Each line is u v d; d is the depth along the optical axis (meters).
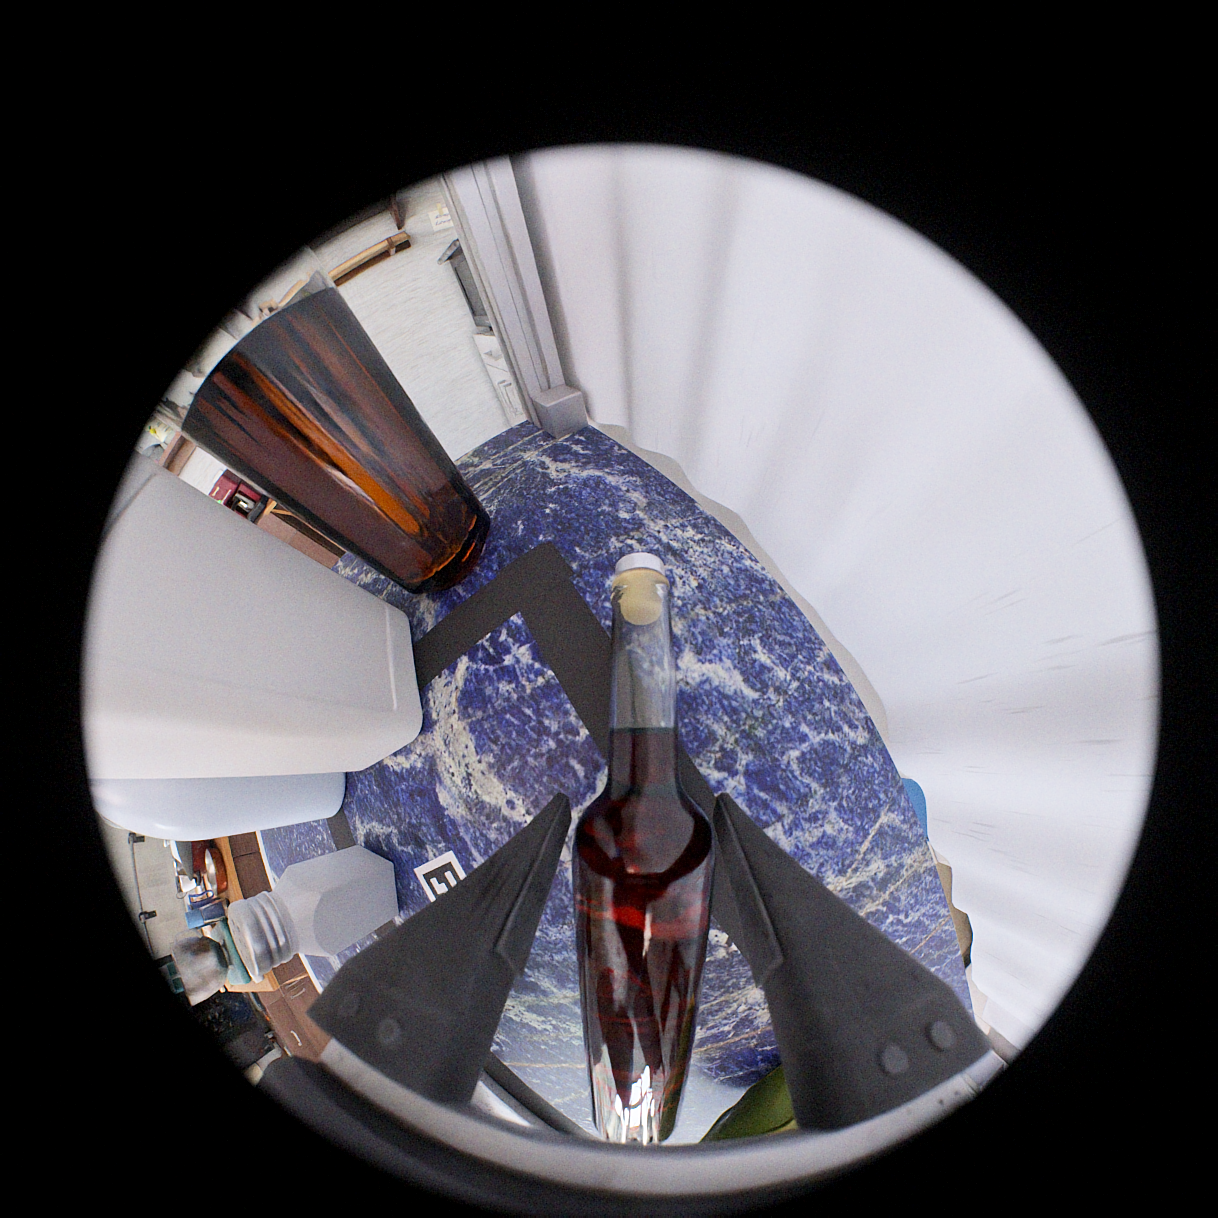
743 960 0.099
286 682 0.059
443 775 0.134
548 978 0.105
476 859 0.123
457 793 0.132
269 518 0.460
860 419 0.050
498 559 0.160
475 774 0.133
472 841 0.126
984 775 0.057
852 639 0.119
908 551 0.064
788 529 0.117
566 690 0.137
